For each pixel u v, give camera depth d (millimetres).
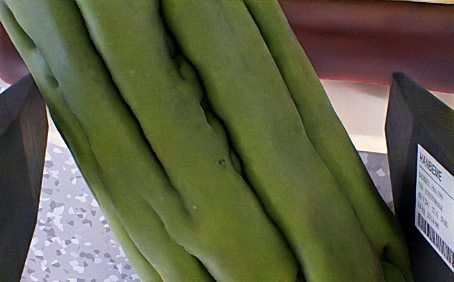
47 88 104
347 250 108
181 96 101
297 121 106
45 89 105
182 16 100
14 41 105
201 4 100
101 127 102
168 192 103
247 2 107
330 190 108
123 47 98
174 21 100
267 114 104
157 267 110
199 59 102
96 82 100
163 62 100
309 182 106
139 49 98
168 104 100
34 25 100
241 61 102
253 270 106
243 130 103
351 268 109
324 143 110
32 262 288
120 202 106
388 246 115
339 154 111
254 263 105
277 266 106
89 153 106
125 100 101
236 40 102
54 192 272
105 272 289
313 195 106
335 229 108
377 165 259
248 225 104
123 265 287
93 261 286
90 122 102
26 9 100
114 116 101
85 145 106
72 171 267
